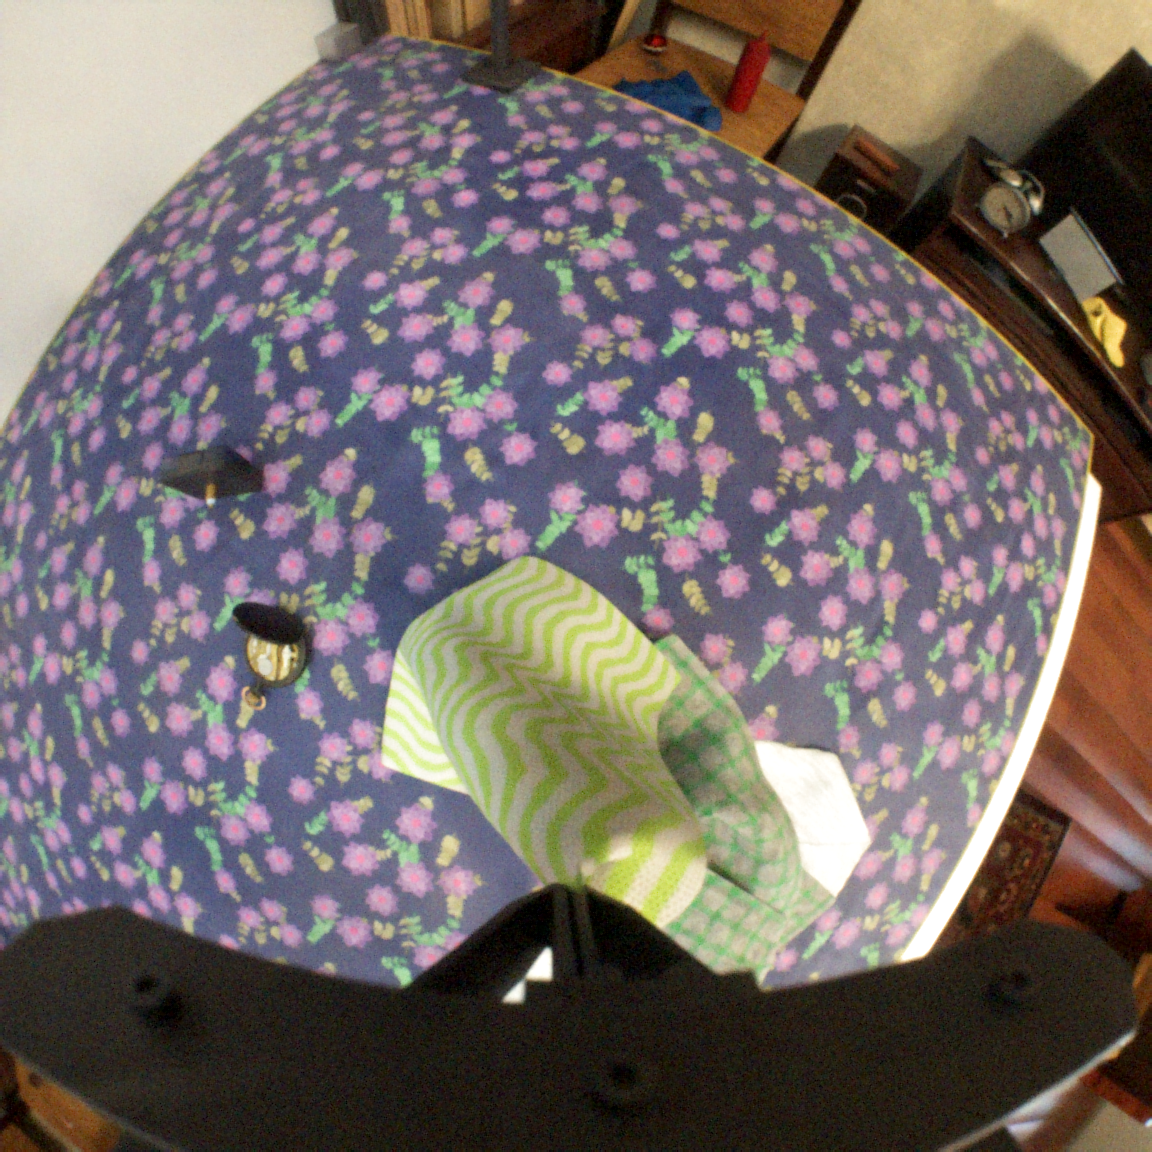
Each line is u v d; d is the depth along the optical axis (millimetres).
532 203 358
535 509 333
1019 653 361
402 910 298
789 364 362
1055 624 369
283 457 321
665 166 375
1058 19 339
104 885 268
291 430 323
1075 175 522
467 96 367
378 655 315
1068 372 816
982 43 506
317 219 340
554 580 313
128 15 146
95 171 240
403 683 310
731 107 786
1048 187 588
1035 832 1205
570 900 93
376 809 304
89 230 276
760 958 275
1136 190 442
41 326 285
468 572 325
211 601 306
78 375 306
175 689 296
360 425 328
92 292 314
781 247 375
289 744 303
